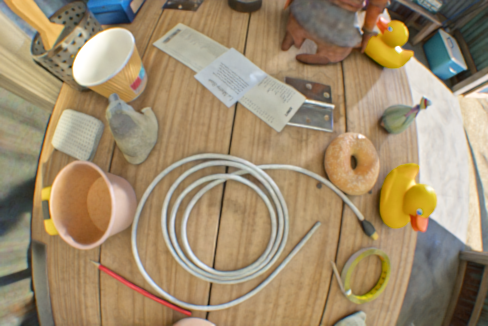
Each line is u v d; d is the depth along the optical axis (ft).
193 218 0.806
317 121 0.874
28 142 0.987
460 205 3.661
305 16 0.740
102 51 0.733
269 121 0.872
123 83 0.717
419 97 4.134
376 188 0.836
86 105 0.884
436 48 3.870
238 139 0.863
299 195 0.829
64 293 0.722
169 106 0.881
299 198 0.827
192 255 0.766
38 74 0.752
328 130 0.868
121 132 0.679
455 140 3.974
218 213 0.813
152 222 0.800
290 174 0.843
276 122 0.870
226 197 0.824
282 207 0.805
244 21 0.971
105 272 0.739
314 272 0.776
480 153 3.962
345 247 0.792
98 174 0.766
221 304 0.750
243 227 0.806
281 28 0.970
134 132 0.703
